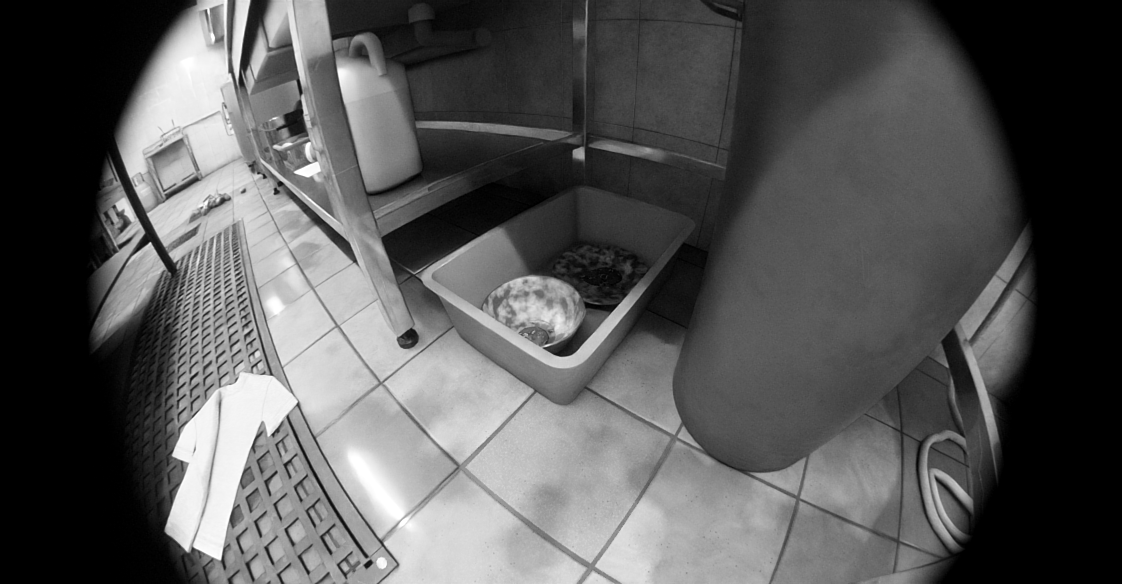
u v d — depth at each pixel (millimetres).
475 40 590
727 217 255
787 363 218
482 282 539
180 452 269
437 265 458
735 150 227
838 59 102
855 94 104
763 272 215
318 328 532
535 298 544
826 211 150
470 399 434
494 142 631
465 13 699
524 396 440
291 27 186
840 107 115
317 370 455
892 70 80
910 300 127
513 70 743
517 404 430
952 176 79
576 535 295
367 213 353
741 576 236
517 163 548
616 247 682
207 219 1184
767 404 252
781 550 249
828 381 196
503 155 552
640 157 624
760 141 185
